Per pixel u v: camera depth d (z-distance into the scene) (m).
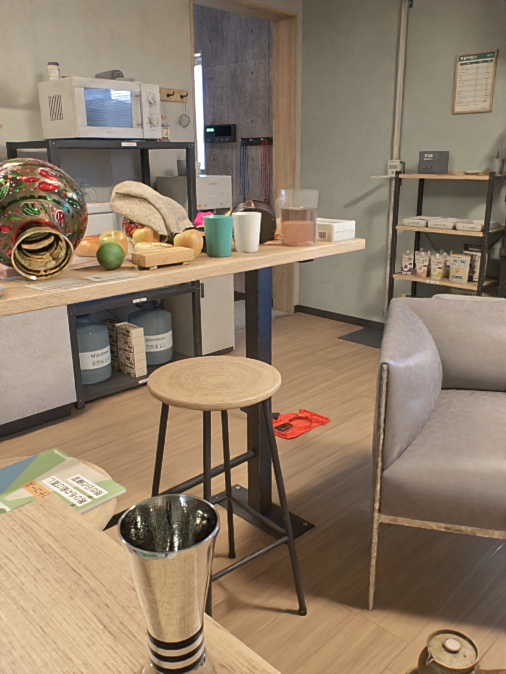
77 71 3.054
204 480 1.334
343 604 1.635
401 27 3.577
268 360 1.882
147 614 0.413
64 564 0.583
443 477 1.458
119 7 3.143
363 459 2.417
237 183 4.897
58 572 0.572
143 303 3.647
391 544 1.886
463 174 3.341
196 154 3.692
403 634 1.531
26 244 1.332
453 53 3.421
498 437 1.522
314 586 1.704
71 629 0.502
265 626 1.560
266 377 1.412
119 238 1.352
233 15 4.532
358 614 1.599
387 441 1.457
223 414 1.589
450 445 1.518
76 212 1.218
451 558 1.819
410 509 1.491
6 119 2.856
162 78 3.416
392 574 1.751
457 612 1.604
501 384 1.838
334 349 3.799
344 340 3.984
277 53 4.216
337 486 2.220
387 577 1.739
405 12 3.539
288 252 1.517
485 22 3.261
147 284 1.227
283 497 1.494
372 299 4.195
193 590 0.403
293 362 3.564
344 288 4.350
